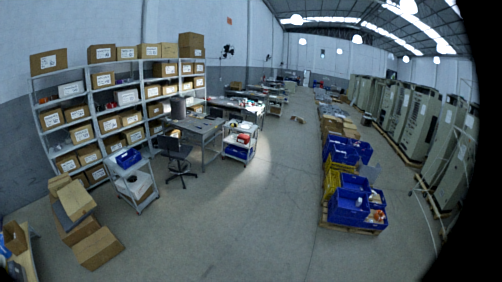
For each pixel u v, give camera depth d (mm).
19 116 907
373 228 880
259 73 9911
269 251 1238
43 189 1243
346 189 1449
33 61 825
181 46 3421
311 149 3416
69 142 1647
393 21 4637
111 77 2021
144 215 1690
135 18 2475
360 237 959
